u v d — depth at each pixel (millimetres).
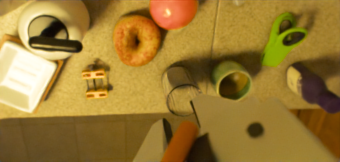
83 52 504
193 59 540
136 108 574
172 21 422
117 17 484
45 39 334
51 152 1699
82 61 512
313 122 1249
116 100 559
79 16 394
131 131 1709
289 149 83
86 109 559
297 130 86
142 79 545
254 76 577
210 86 574
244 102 123
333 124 1130
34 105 485
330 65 590
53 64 457
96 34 492
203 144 102
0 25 465
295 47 559
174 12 412
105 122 1653
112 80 538
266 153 86
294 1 515
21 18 365
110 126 1671
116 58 518
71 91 537
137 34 475
